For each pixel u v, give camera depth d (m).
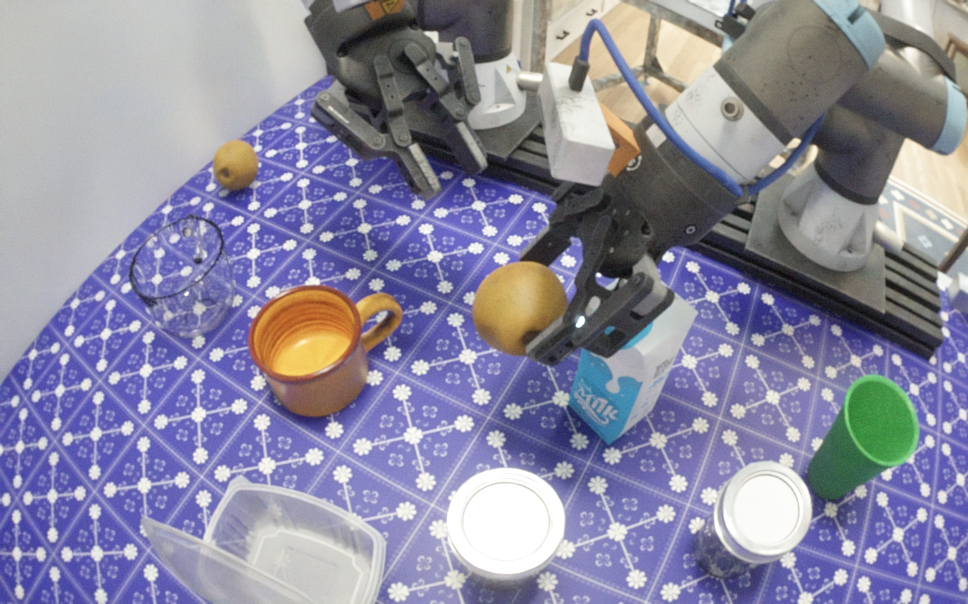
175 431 0.467
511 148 0.661
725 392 0.512
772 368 0.529
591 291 0.344
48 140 0.454
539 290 0.378
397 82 0.391
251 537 0.408
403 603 0.387
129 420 0.468
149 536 0.287
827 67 0.241
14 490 0.393
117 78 0.514
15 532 0.363
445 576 0.403
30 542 0.362
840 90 0.252
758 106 0.266
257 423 0.480
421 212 0.656
